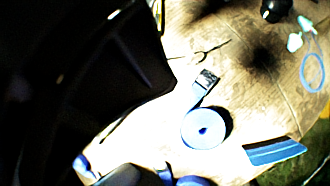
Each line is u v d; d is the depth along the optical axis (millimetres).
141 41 67
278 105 156
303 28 123
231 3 180
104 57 51
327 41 100
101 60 50
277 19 135
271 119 160
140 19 52
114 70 57
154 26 55
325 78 112
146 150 225
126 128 239
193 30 203
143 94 78
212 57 193
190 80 203
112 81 58
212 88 192
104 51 50
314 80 126
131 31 60
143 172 227
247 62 175
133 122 234
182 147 204
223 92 187
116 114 55
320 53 115
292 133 142
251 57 173
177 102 209
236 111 180
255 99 170
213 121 167
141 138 228
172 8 215
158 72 85
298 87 142
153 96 84
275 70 159
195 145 174
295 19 135
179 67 209
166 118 214
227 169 178
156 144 219
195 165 196
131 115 235
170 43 215
